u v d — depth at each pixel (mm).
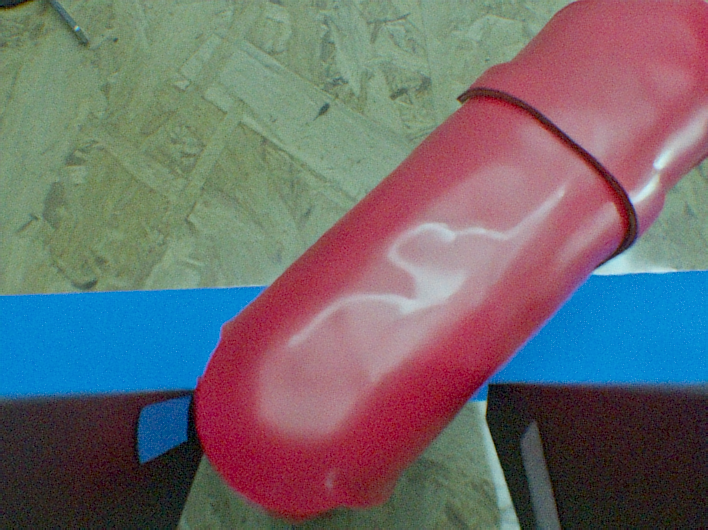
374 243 101
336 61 188
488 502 146
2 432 53
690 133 107
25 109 191
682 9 110
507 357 105
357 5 193
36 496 58
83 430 67
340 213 172
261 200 175
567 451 71
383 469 96
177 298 168
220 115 185
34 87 194
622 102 104
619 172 100
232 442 94
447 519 145
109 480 74
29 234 178
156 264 172
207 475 153
